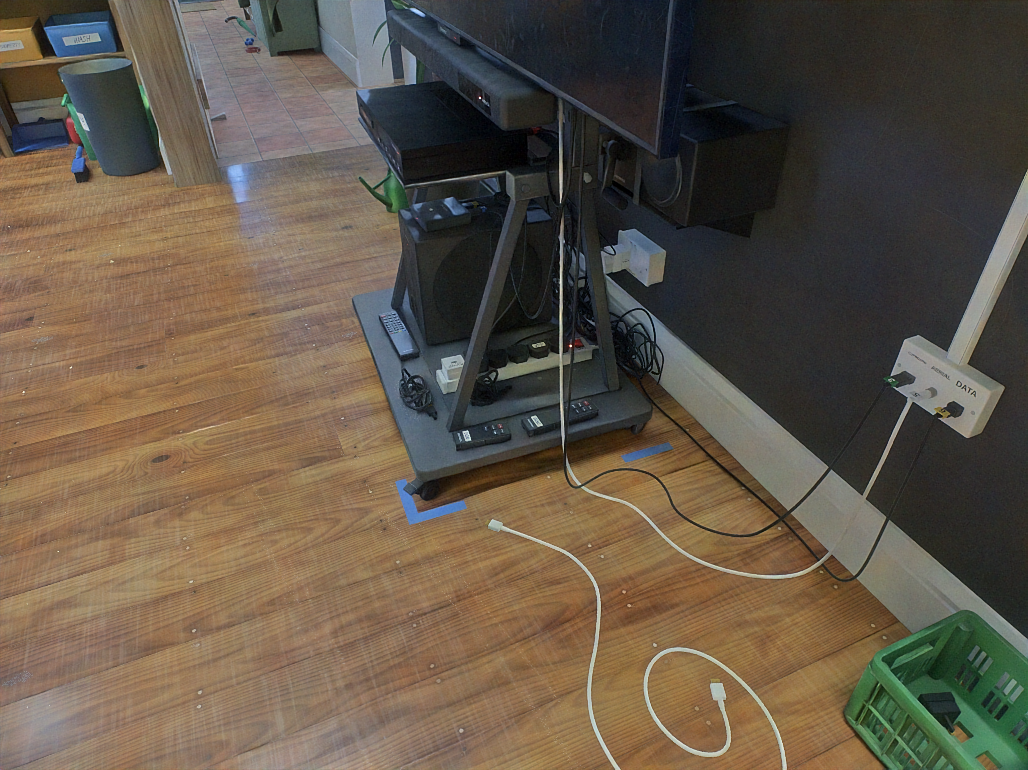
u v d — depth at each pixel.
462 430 1.499
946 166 0.946
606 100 0.798
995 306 0.934
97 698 1.136
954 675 1.093
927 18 0.918
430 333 1.716
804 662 1.160
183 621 1.249
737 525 1.400
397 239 2.497
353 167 3.098
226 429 1.673
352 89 4.169
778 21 1.148
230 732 1.087
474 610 1.254
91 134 2.959
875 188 1.059
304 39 4.945
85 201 2.845
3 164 3.228
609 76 0.778
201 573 1.333
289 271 2.317
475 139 1.224
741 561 1.329
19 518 1.457
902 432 1.132
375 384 1.805
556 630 1.218
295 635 1.221
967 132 0.908
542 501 1.464
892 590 1.216
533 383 1.620
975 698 1.067
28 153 3.347
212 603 1.278
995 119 0.871
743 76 1.254
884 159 1.032
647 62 0.700
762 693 1.119
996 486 1.001
